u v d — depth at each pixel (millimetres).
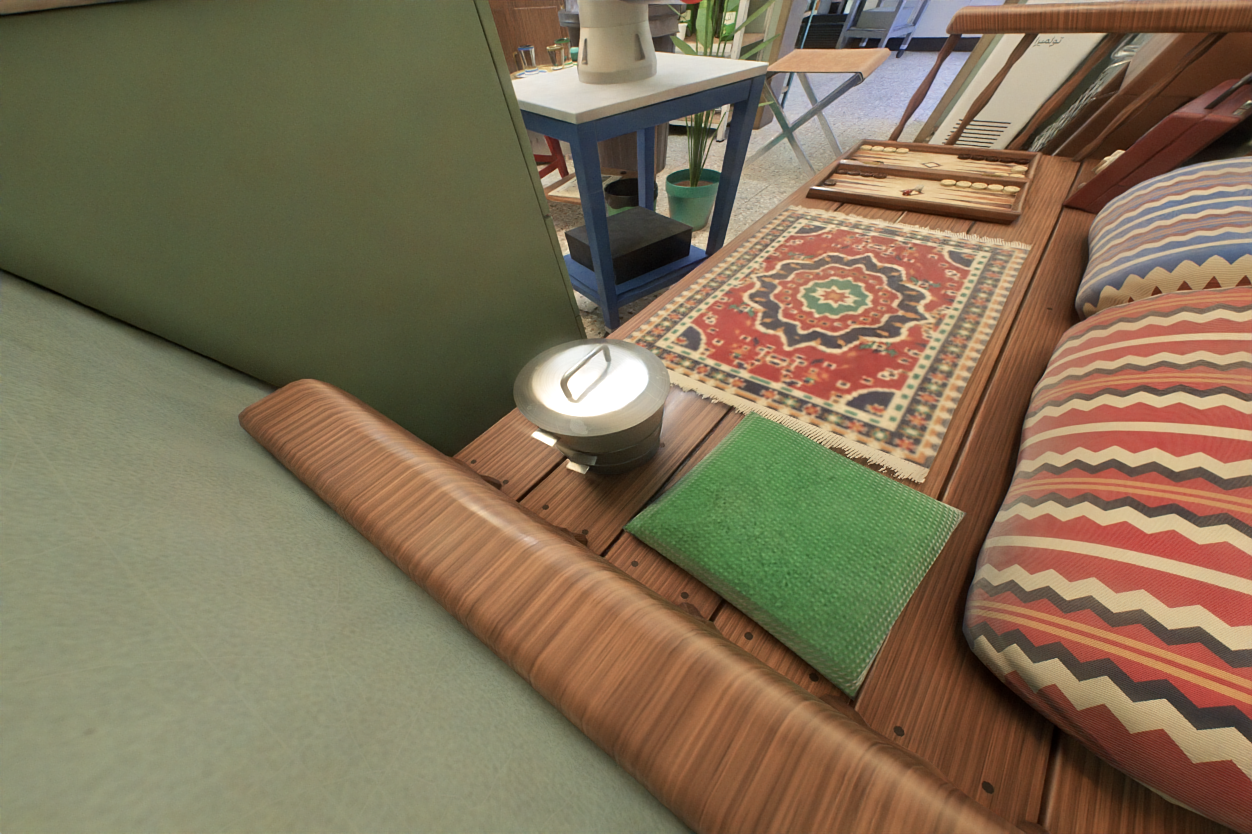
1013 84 1343
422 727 75
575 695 97
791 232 672
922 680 274
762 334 510
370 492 139
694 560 289
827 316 523
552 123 556
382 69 272
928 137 1793
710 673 98
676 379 476
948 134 1545
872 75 2683
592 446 283
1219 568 194
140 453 112
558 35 1966
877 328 501
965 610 271
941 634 290
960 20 687
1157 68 684
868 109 2226
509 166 397
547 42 2026
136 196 224
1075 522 243
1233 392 252
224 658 65
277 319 322
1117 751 187
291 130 257
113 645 57
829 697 266
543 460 417
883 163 812
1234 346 277
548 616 108
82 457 94
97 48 187
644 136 864
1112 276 424
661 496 347
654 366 277
